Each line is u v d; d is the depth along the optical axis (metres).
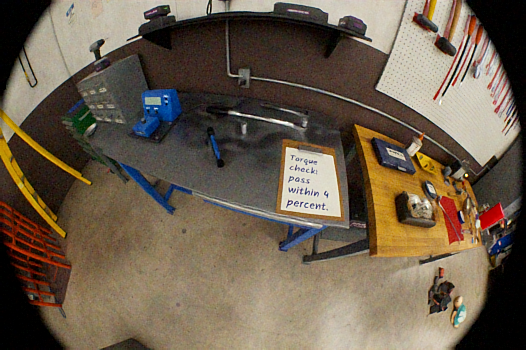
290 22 0.469
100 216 1.107
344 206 0.449
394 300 0.743
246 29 0.535
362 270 1.001
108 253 0.903
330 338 0.643
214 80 0.806
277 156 0.562
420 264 0.902
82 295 0.502
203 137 0.606
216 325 0.734
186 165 0.517
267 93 0.808
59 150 0.953
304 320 0.779
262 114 0.721
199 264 1.033
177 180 0.477
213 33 0.569
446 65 0.249
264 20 0.485
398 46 0.350
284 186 0.483
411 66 0.382
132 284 0.801
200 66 0.740
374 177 0.528
